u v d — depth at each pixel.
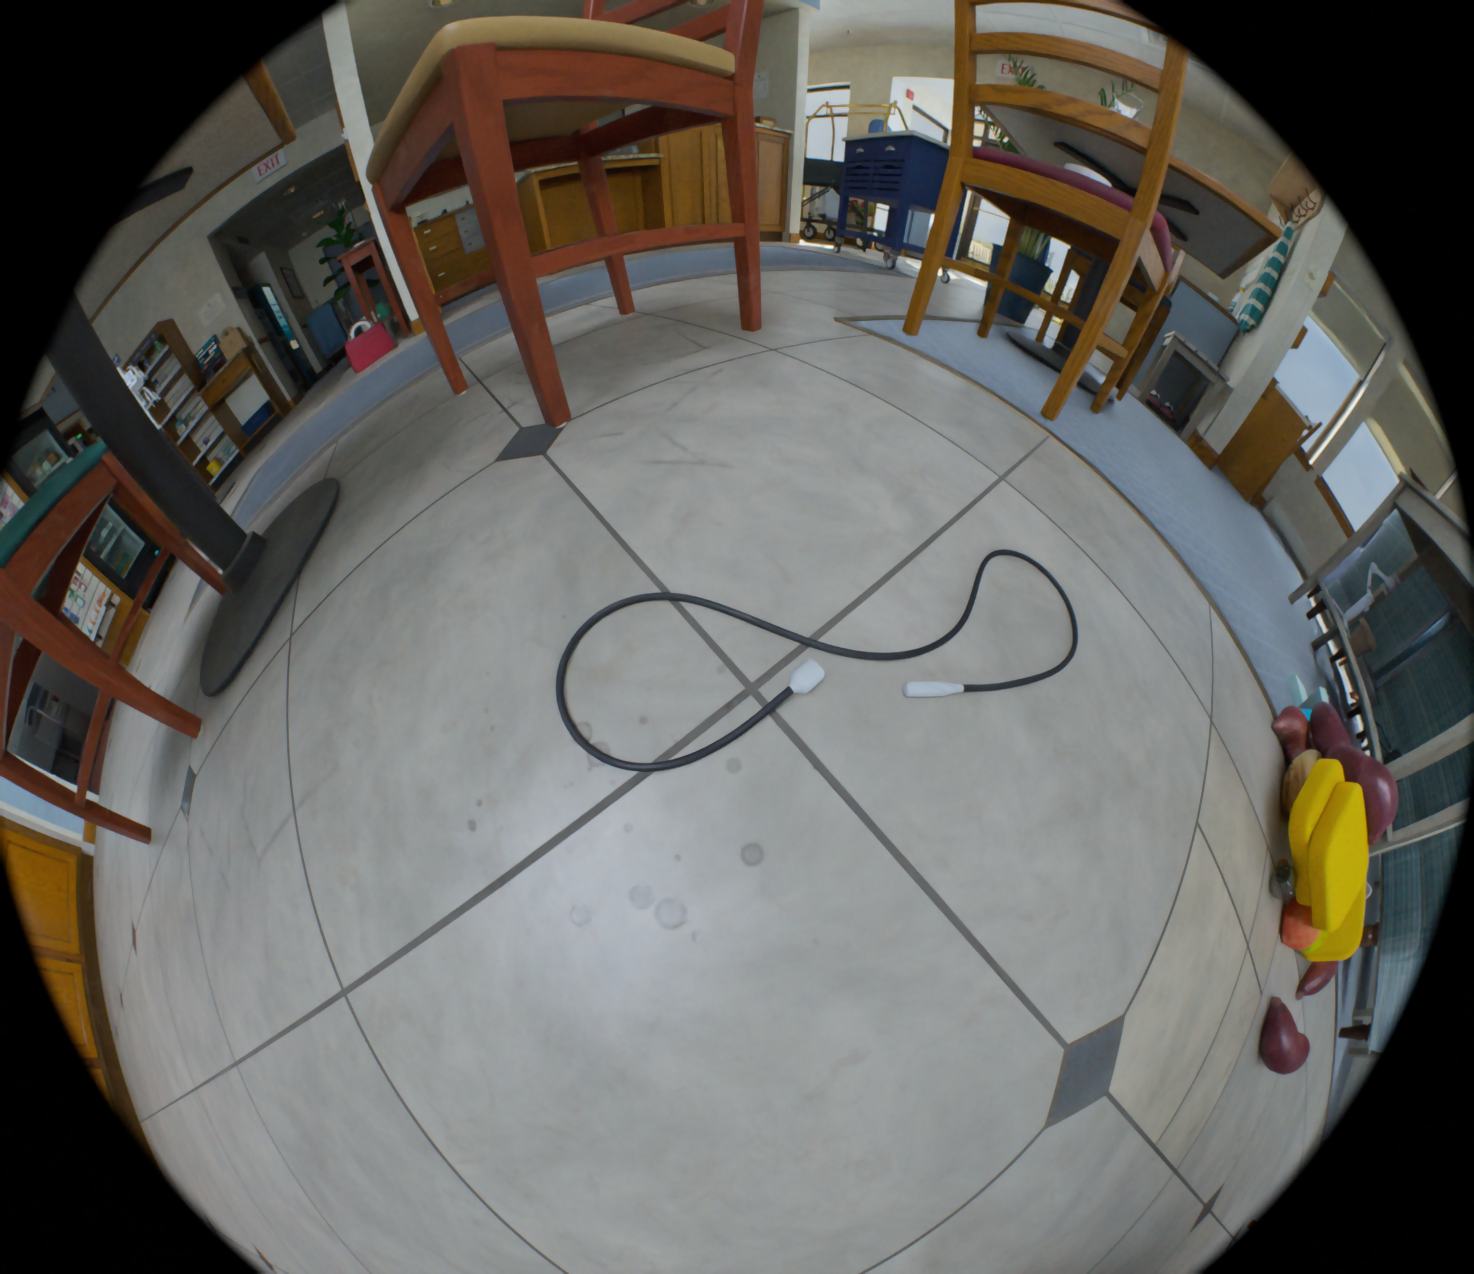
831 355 0.470
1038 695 0.220
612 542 0.280
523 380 0.467
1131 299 0.399
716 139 1.028
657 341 0.504
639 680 0.229
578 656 0.236
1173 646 0.239
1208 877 0.129
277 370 1.195
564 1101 0.113
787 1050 0.135
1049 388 0.552
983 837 0.182
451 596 0.263
